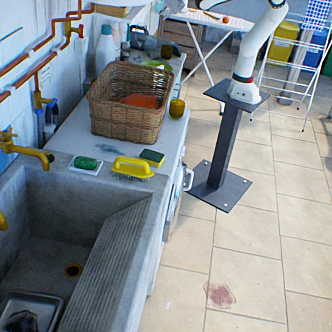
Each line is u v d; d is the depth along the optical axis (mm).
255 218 2776
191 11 3594
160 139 1836
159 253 2006
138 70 2015
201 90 4320
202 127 3677
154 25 4043
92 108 1676
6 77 1320
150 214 1383
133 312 1094
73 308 1222
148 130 1729
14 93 1343
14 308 1419
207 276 2300
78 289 1292
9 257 1522
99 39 2290
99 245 1438
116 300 1115
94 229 1635
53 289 1508
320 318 2194
